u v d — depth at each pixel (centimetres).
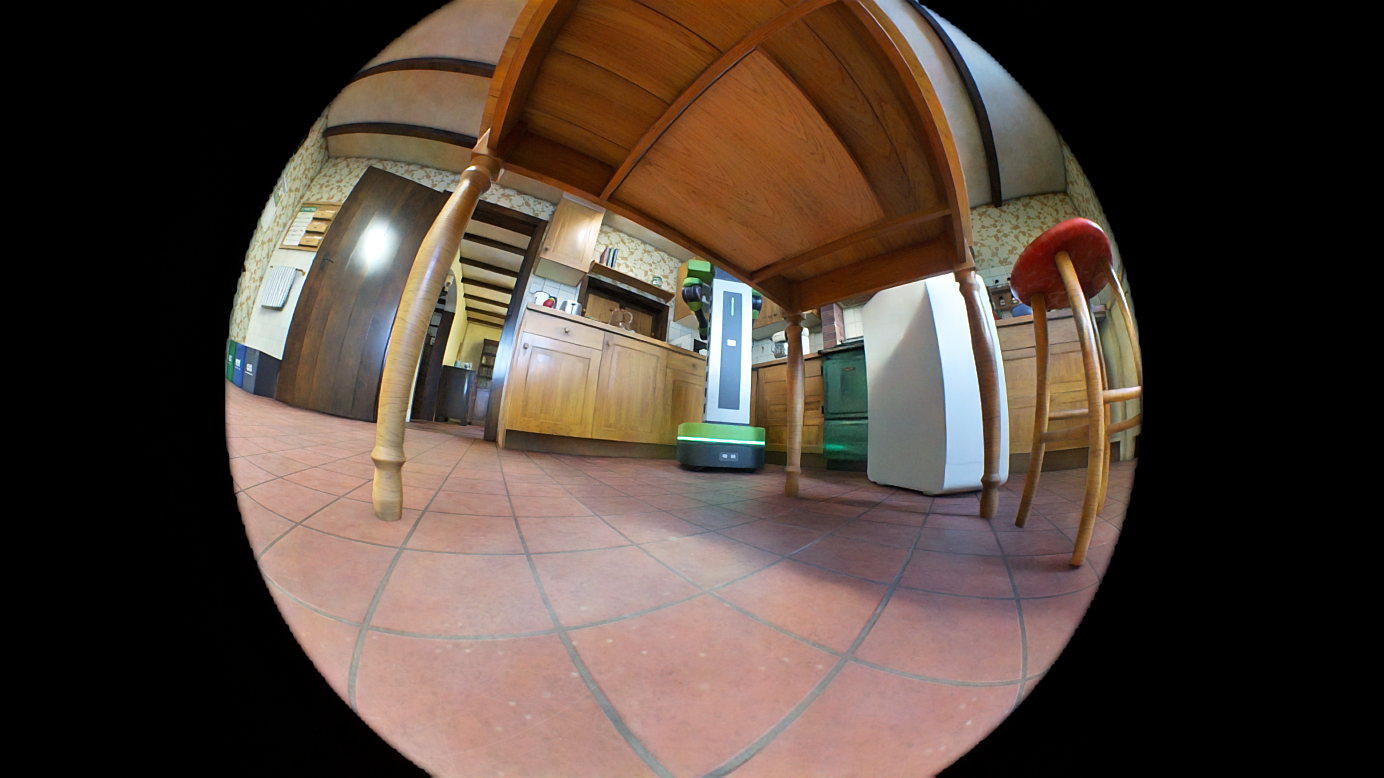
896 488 90.2
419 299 27.3
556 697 9.2
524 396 153.3
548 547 31.0
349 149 67.8
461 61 58.2
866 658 12.3
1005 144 60.9
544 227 216.5
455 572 19.0
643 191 48.1
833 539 40.4
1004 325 98.1
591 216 216.3
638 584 25.4
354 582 9.7
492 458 99.1
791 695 10.3
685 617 20.0
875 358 112.9
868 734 5.5
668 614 20.3
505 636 13.2
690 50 23.4
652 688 11.4
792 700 9.9
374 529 19.1
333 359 98.2
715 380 153.9
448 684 6.8
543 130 37.7
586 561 29.1
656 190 47.7
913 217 39.7
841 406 176.8
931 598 17.4
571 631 15.9
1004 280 124.1
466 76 73.7
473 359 527.9
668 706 9.9
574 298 234.1
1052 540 15.2
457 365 377.4
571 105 33.1
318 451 32.1
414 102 71.5
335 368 99.8
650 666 13.5
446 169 151.8
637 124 38.8
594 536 37.9
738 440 143.8
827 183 40.2
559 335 168.7
